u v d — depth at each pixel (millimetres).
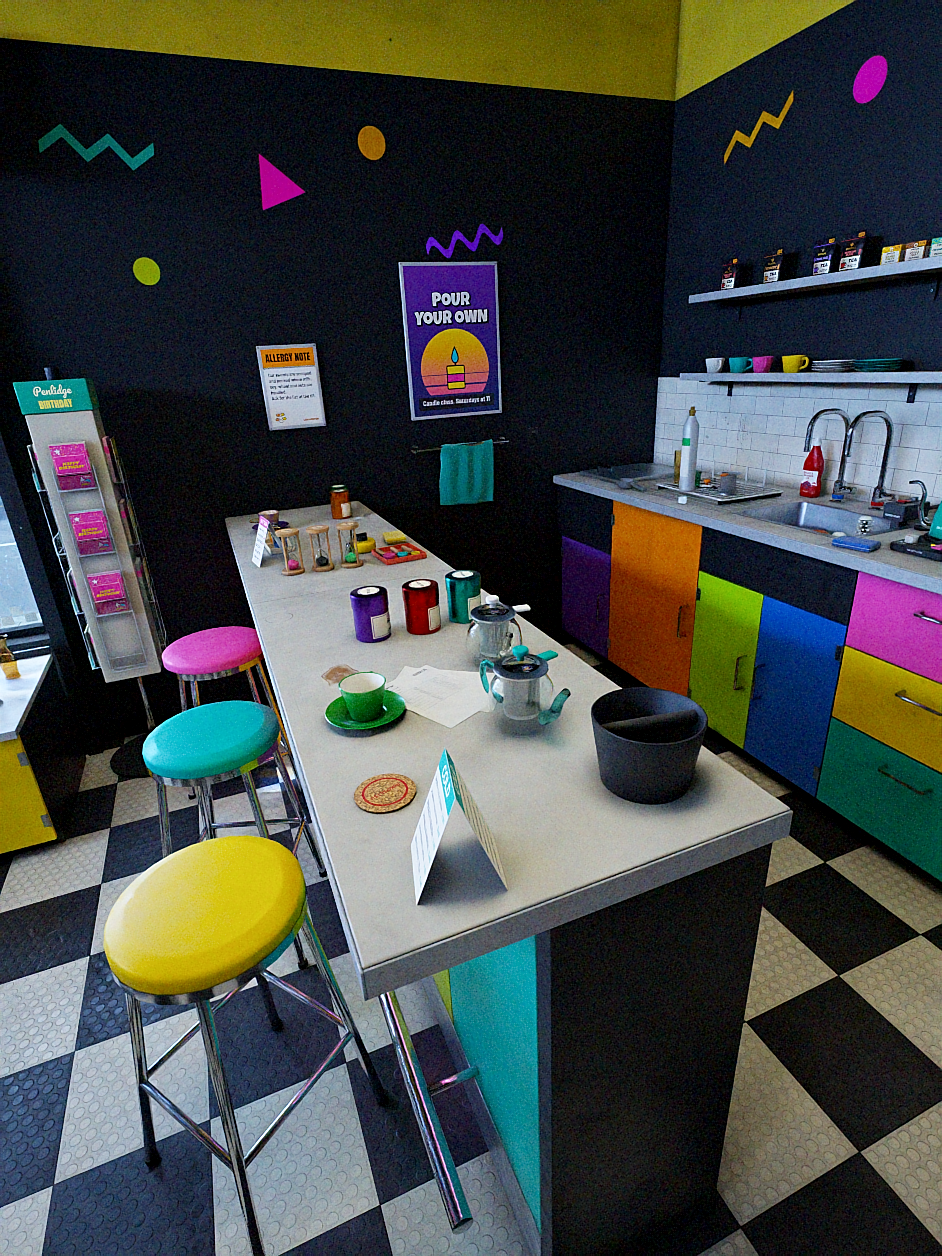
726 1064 1032
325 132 2442
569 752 1001
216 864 1187
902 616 1747
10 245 2214
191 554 2773
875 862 1984
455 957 705
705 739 2654
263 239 2484
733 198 2705
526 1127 1024
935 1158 1266
